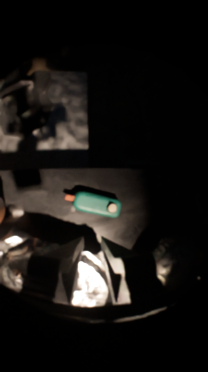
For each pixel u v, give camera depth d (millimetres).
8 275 155
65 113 416
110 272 92
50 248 206
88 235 303
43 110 386
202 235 438
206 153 1440
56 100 408
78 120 428
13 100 265
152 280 52
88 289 197
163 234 365
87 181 308
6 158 356
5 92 210
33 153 383
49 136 399
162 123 1427
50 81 393
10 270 158
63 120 414
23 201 266
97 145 1232
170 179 379
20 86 225
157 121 1465
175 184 385
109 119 1281
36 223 271
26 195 269
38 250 192
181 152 1324
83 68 1233
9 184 258
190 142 1302
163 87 1595
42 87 353
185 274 286
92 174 312
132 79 1421
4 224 248
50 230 279
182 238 280
